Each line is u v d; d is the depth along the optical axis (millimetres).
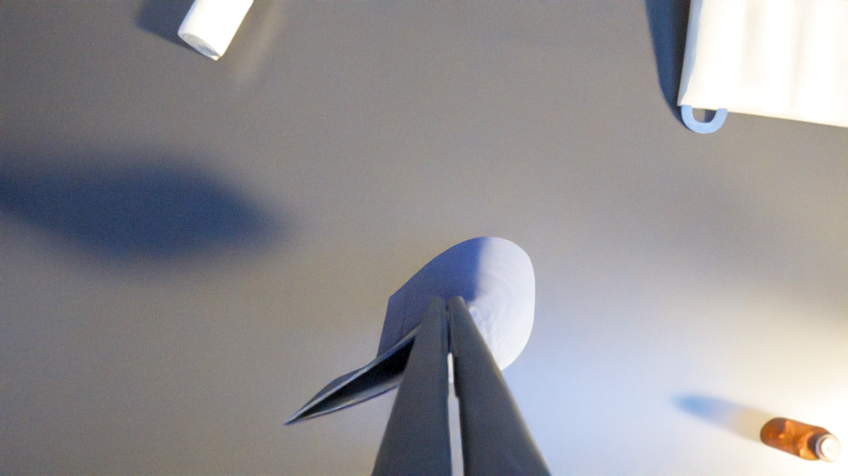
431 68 639
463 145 616
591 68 628
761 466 529
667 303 567
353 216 606
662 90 618
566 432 546
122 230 617
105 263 609
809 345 550
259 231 608
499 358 358
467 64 637
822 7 574
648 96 617
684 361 554
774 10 579
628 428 543
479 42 643
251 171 623
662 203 590
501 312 305
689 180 594
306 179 618
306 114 635
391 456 119
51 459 566
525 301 349
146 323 592
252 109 640
